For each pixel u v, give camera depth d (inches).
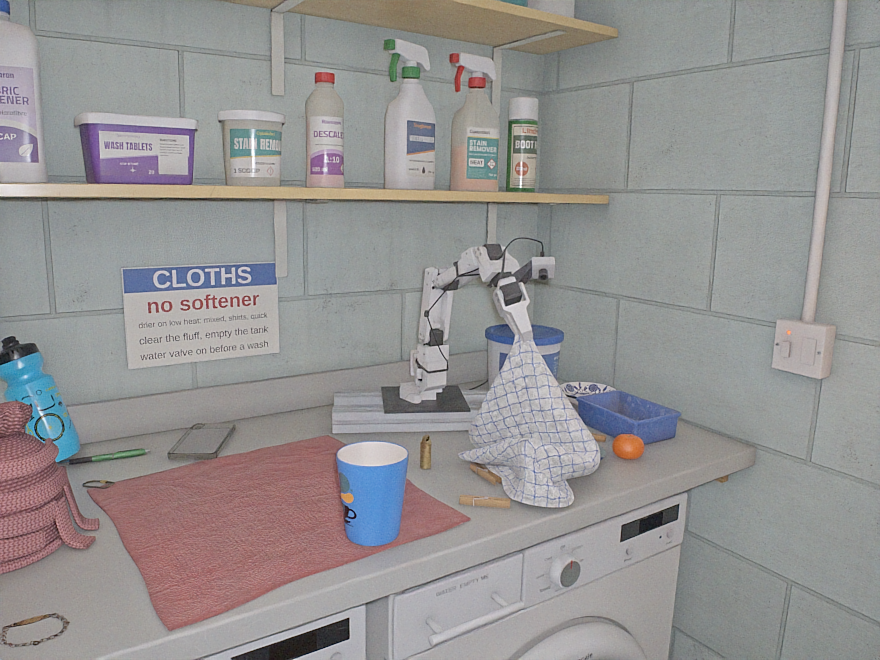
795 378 44.40
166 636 25.52
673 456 45.13
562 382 62.94
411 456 44.34
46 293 42.68
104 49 42.10
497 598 36.83
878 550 40.64
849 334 41.17
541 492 36.52
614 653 41.83
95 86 42.20
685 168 50.16
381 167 54.51
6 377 39.35
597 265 58.58
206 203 47.37
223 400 49.77
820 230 41.33
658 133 51.91
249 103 47.81
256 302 50.47
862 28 38.73
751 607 48.54
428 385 49.14
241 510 35.95
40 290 42.46
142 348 46.45
